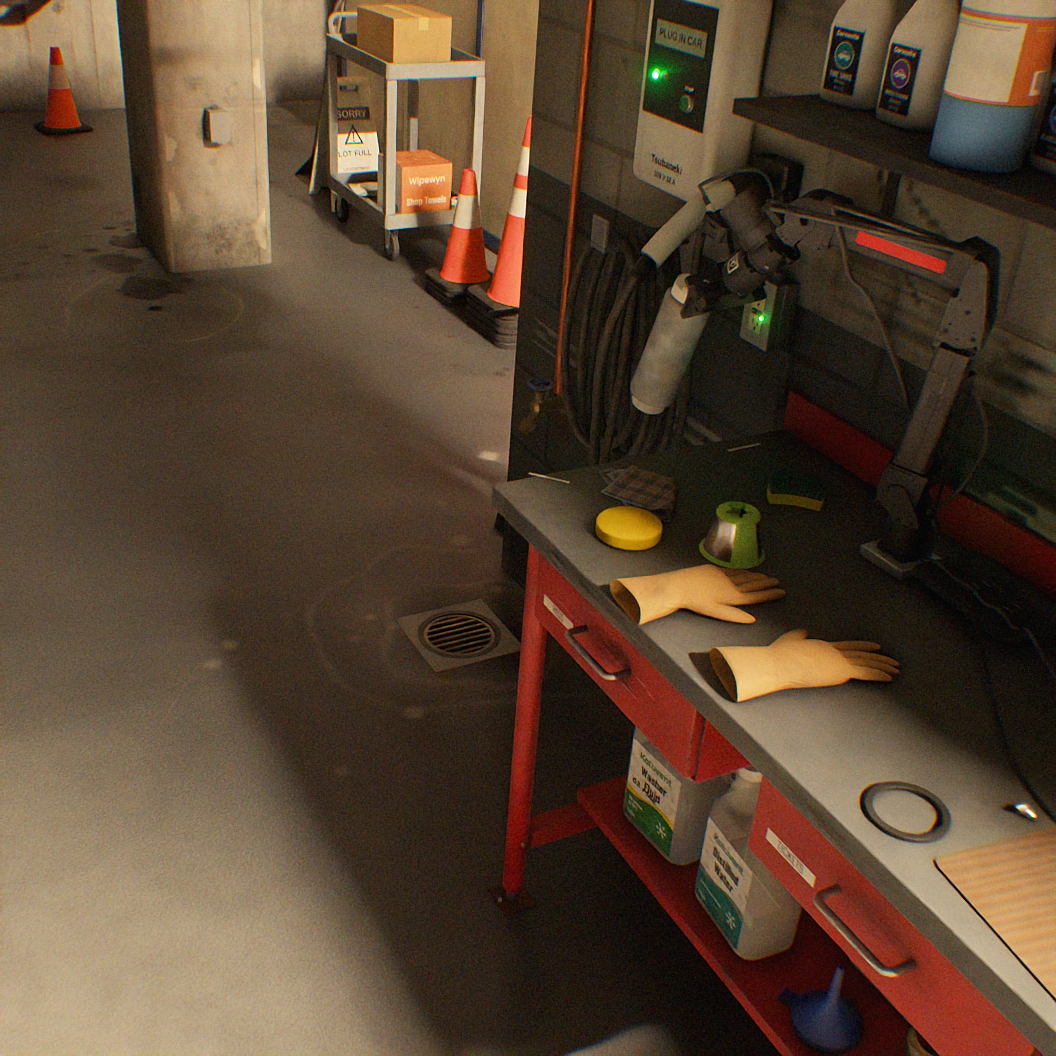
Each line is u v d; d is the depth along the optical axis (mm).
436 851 2510
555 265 2895
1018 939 1235
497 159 5687
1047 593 1795
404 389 4463
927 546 1913
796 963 2057
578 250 2792
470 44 5710
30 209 6033
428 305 5220
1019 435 1806
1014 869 1319
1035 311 1742
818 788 1416
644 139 2314
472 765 2741
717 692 1560
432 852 2507
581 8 2601
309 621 3179
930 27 1634
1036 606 1748
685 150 2211
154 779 2641
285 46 8290
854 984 2027
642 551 1848
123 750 2714
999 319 1799
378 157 5708
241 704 2875
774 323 2170
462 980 2239
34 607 3159
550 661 3093
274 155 7205
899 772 1449
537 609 2009
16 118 7597
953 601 1728
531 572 2027
